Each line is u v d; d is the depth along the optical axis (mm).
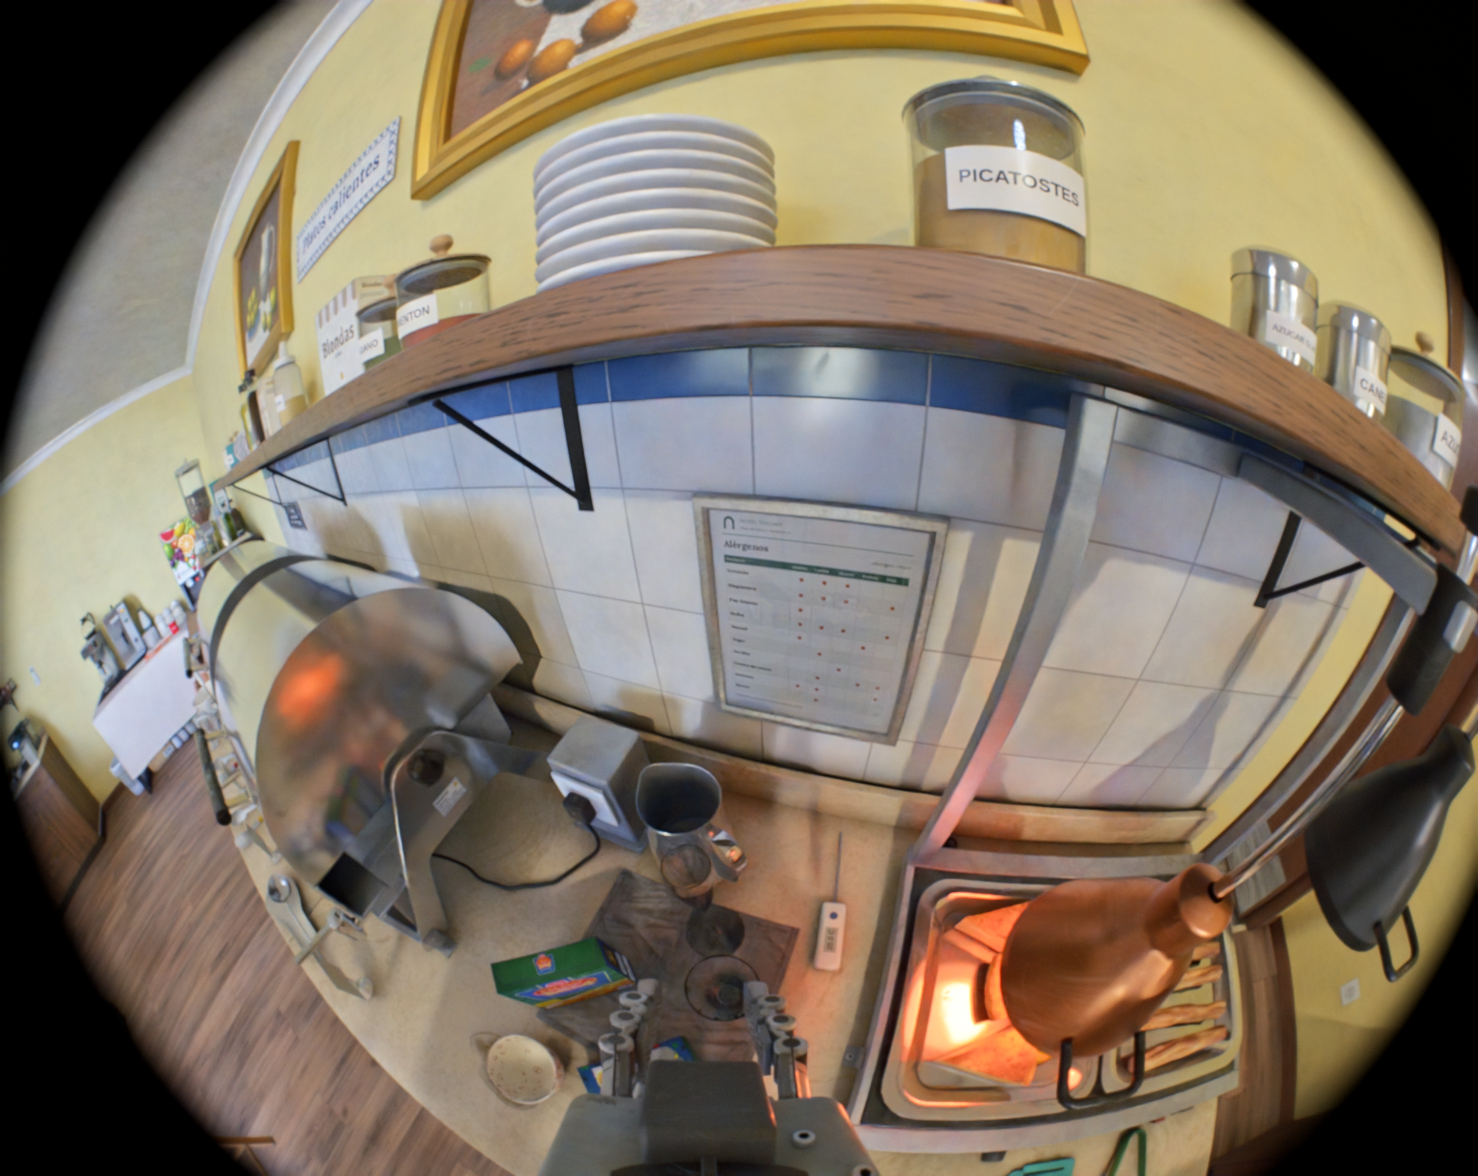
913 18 100
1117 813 449
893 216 241
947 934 380
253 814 421
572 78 181
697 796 542
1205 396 80
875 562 399
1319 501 88
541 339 140
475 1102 188
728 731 609
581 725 546
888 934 434
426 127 205
